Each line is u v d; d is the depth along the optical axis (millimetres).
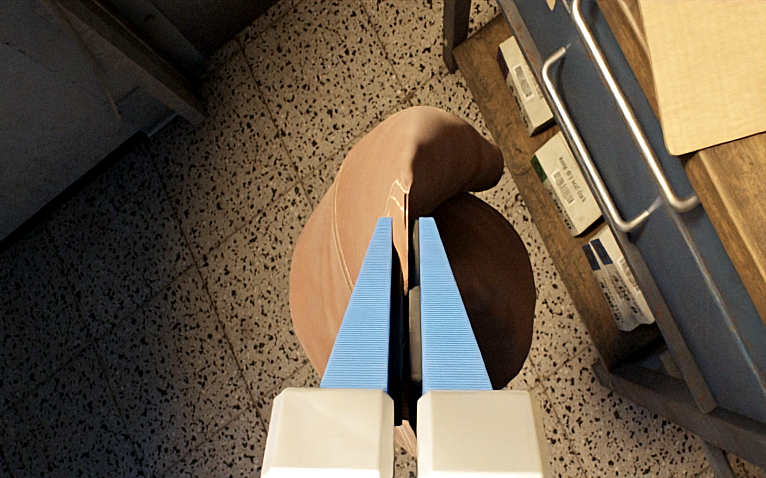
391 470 67
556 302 1295
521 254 364
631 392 1038
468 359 80
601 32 578
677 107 415
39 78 1024
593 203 1100
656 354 1212
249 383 1352
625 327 1094
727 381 658
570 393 1279
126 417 1376
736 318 572
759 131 409
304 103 1382
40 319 1413
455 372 78
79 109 1160
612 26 456
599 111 668
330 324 287
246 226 1377
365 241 196
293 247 1362
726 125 411
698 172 429
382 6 1378
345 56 1379
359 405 71
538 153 1117
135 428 1372
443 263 97
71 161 1287
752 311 536
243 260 1372
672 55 417
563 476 1269
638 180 649
